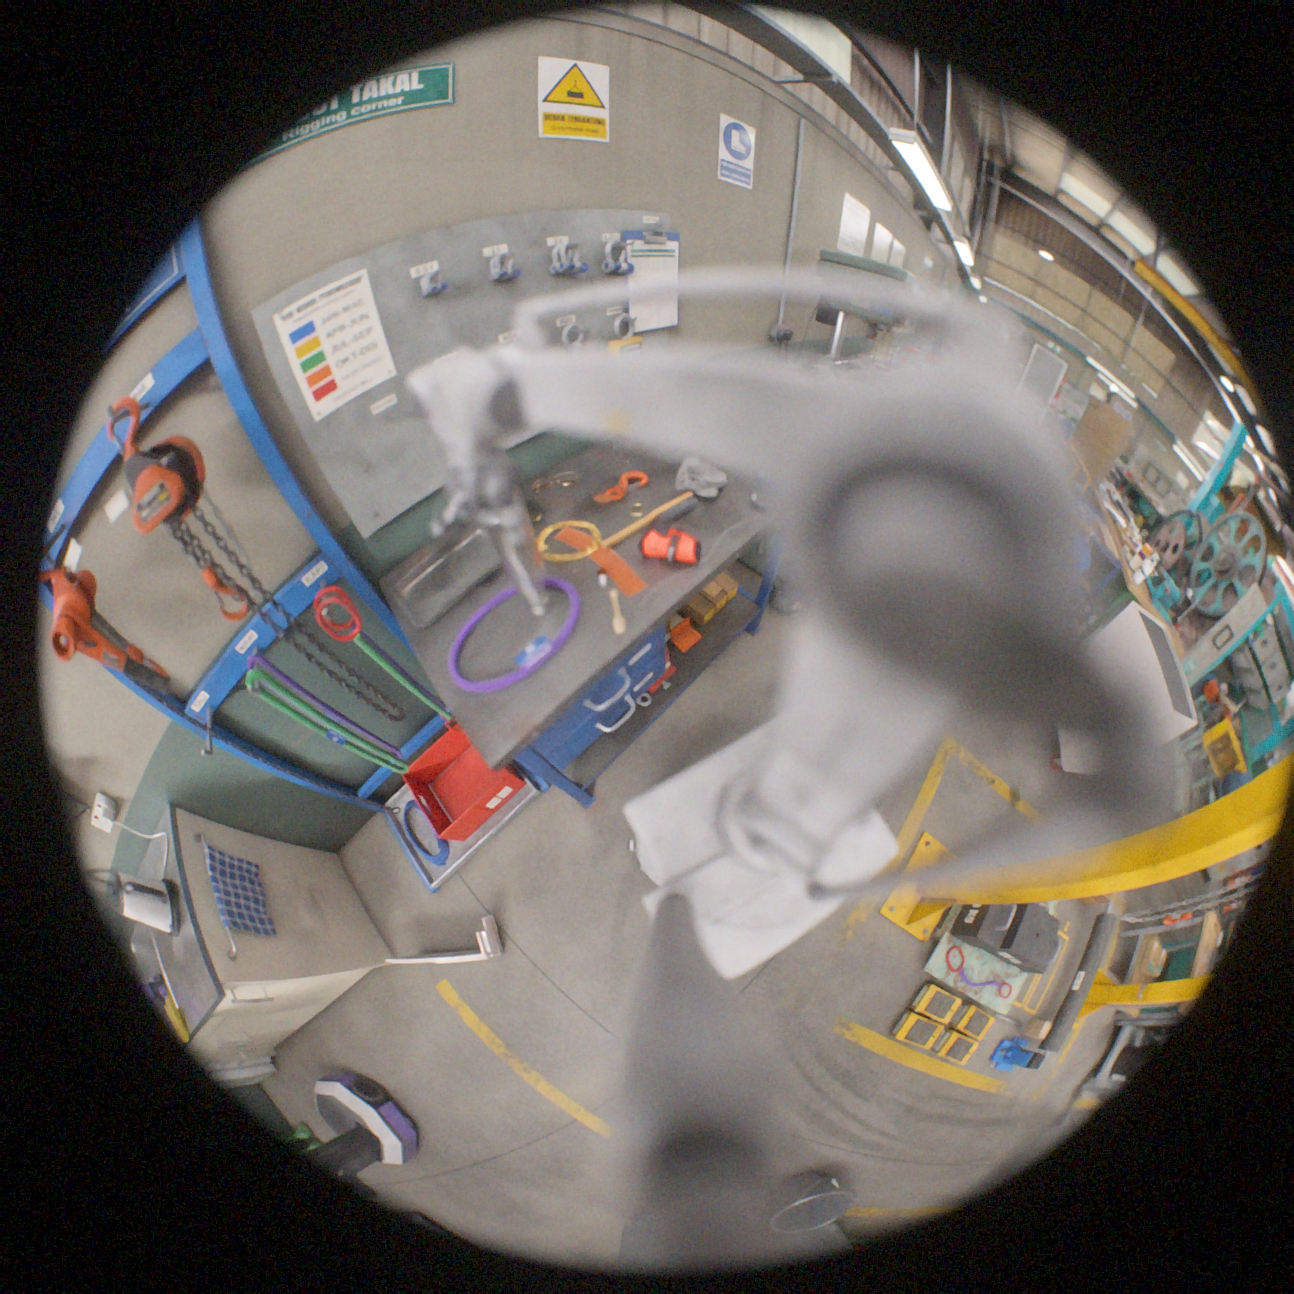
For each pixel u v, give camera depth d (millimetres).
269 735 648
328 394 416
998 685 58
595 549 834
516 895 1097
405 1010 726
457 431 234
